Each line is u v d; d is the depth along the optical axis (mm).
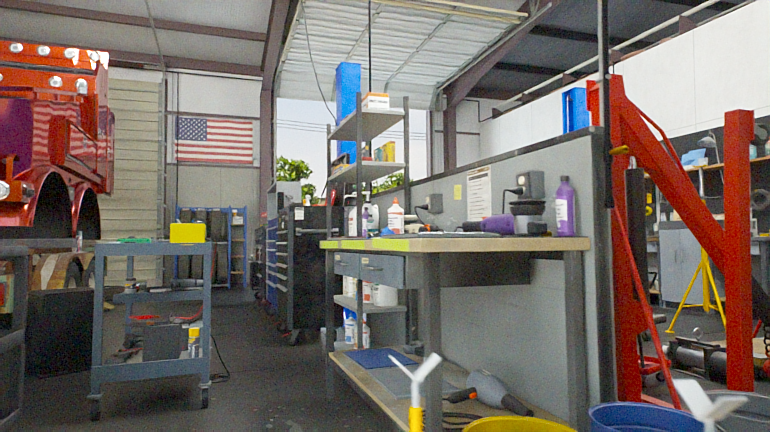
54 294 3402
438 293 1500
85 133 5298
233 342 4435
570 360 1660
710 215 2319
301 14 8115
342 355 2732
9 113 3927
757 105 6169
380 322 3779
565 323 1797
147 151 10012
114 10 8793
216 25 9355
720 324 5279
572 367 1651
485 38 9177
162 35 9550
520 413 1710
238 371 3431
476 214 2402
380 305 3183
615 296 2142
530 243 1588
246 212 9991
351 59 9976
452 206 2652
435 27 8742
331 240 2618
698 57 6905
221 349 4150
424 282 1520
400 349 2872
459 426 1675
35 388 3122
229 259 9843
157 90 10133
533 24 8988
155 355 2641
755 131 2038
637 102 7855
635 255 2198
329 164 3925
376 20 8445
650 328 1925
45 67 6694
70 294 3469
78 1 8516
